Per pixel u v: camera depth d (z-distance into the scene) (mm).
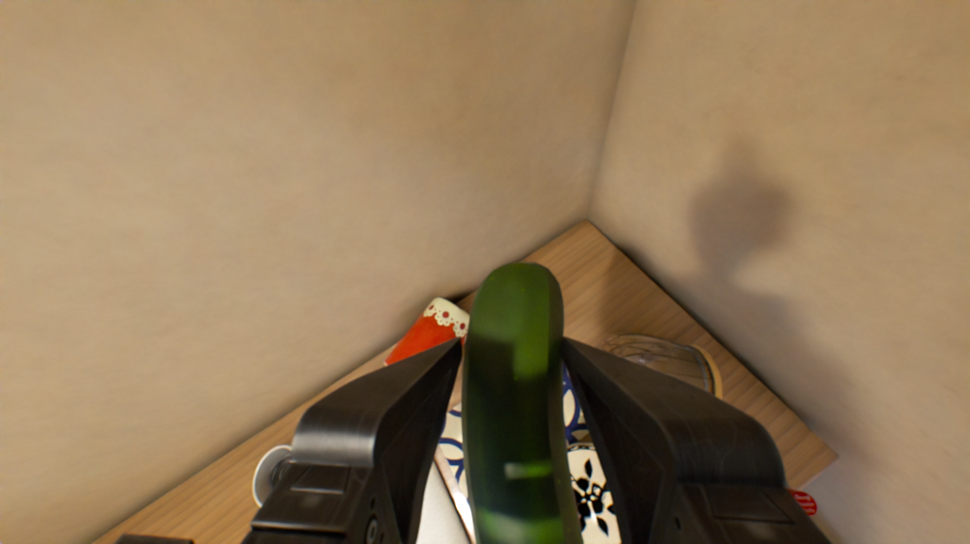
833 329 291
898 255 221
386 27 194
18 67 134
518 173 372
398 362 105
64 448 312
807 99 216
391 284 402
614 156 420
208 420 410
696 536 53
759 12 212
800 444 356
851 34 183
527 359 122
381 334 488
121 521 490
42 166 160
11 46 130
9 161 153
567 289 493
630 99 345
